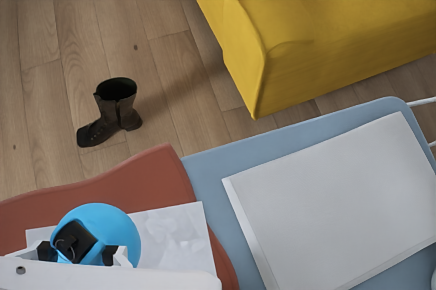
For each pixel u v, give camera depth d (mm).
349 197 499
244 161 513
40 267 207
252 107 1237
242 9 948
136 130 1476
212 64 1593
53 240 239
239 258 469
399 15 1093
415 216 481
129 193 488
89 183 489
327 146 523
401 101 559
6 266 202
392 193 497
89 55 1579
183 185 496
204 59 1599
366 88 1600
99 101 1192
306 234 478
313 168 510
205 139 1478
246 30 957
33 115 1473
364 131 527
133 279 204
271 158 516
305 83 1216
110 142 1453
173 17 1667
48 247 252
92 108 1497
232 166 509
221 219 485
